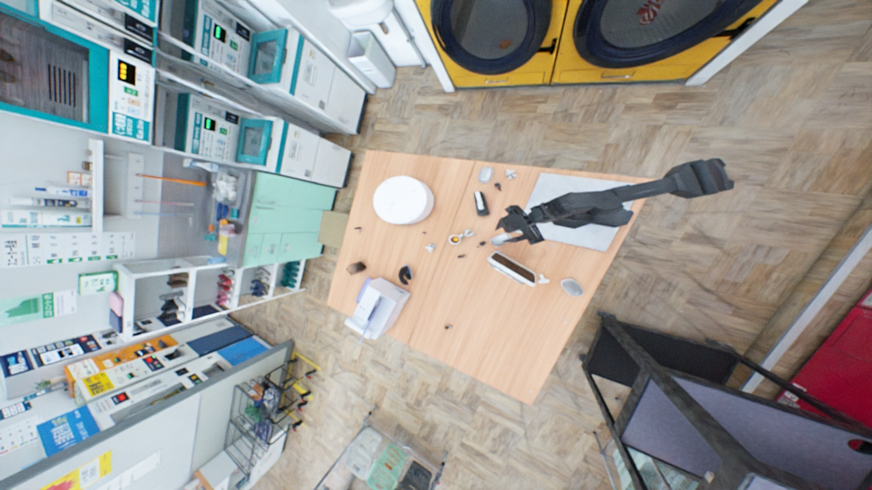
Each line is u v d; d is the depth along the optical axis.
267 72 1.613
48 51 0.985
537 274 0.895
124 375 2.191
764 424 0.739
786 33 1.082
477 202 0.939
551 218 0.409
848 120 1.025
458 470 1.980
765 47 1.112
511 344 0.955
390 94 2.021
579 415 1.557
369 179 1.211
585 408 1.539
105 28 0.925
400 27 1.497
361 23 1.255
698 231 1.252
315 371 2.663
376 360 2.292
